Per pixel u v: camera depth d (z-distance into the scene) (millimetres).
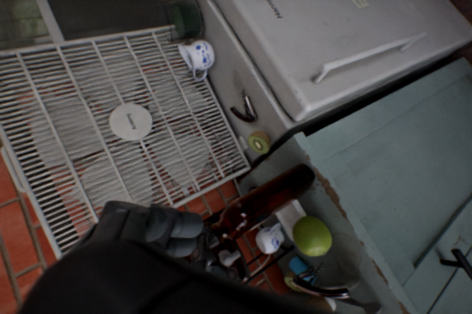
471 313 330
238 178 777
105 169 450
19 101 420
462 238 379
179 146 554
